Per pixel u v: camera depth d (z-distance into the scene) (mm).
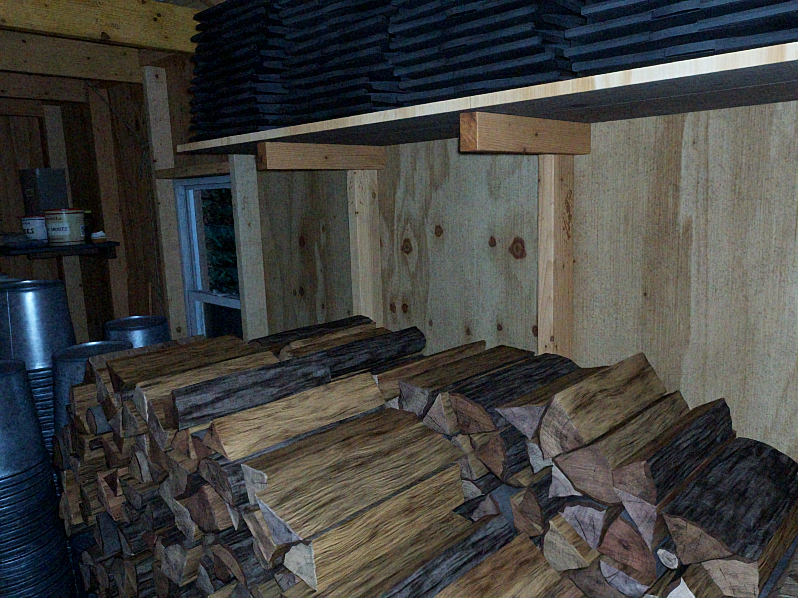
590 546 965
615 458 933
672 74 774
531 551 954
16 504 1816
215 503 1003
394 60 1126
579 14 1031
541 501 1012
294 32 1300
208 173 2269
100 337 3551
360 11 1219
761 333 1139
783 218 1088
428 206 1662
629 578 897
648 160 1237
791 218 1079
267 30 1420
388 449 1032
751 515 874
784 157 1074
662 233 1239
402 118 1101
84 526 1603
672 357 1261
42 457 1906
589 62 859
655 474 856
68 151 3479
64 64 2327
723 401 1079
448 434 1108
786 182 1077
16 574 1827
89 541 1947
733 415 1194
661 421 1059
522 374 1206
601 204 1320
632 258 1289
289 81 1329
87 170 3322
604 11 850
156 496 1213
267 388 1132
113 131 3014
